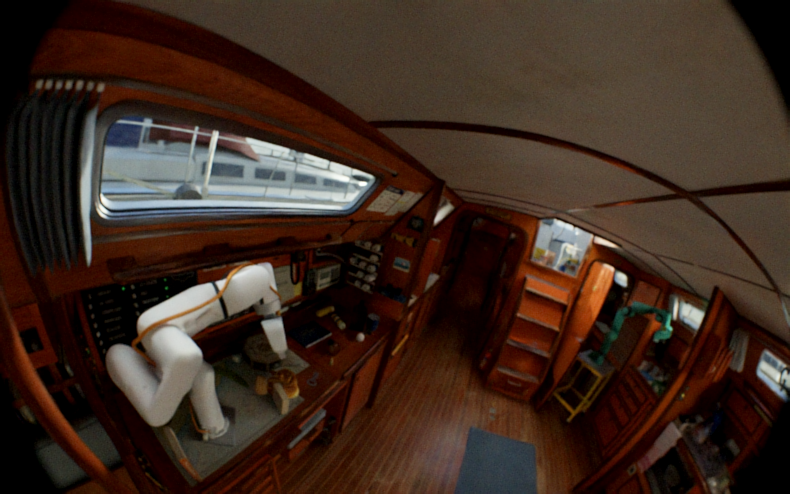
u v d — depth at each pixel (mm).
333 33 199
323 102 390
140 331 229
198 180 1851
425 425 1704
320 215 764
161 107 171
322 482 994
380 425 1610
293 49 227
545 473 1195
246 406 678
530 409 2041
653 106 141
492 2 122
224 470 396
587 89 194
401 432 1584
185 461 277
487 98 318
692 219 331
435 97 356
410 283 1488
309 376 969
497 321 2746
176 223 342
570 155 437
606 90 174
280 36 193
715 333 512
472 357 2922
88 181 110
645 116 169
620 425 1210
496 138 494
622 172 383
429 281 2638
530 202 1466
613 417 1377
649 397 1049
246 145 2391
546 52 165
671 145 179
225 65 201
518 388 2203
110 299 351
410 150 780
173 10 81
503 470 1272
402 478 1164
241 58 210
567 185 708
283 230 682
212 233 451
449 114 419
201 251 460
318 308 1574
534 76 219
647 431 727
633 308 1582
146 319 241
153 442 315
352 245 1623
